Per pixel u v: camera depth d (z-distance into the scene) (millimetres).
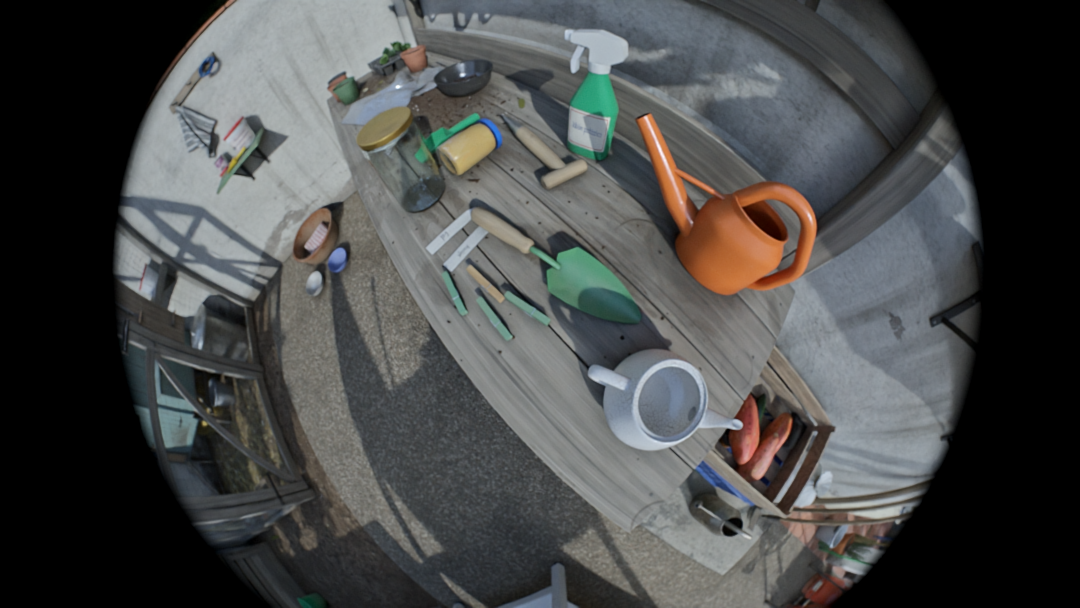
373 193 447
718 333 334
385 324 1186
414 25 712
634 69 409
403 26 882
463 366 323
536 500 869
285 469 747
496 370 322
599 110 359
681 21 255
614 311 348
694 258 341
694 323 342
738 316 343
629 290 363
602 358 327
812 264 300
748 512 722
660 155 287
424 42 773
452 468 921
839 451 373
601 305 352
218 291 809
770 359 513
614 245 392
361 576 497
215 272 767
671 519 786
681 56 314
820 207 275
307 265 1331
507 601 571
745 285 312
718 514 621
